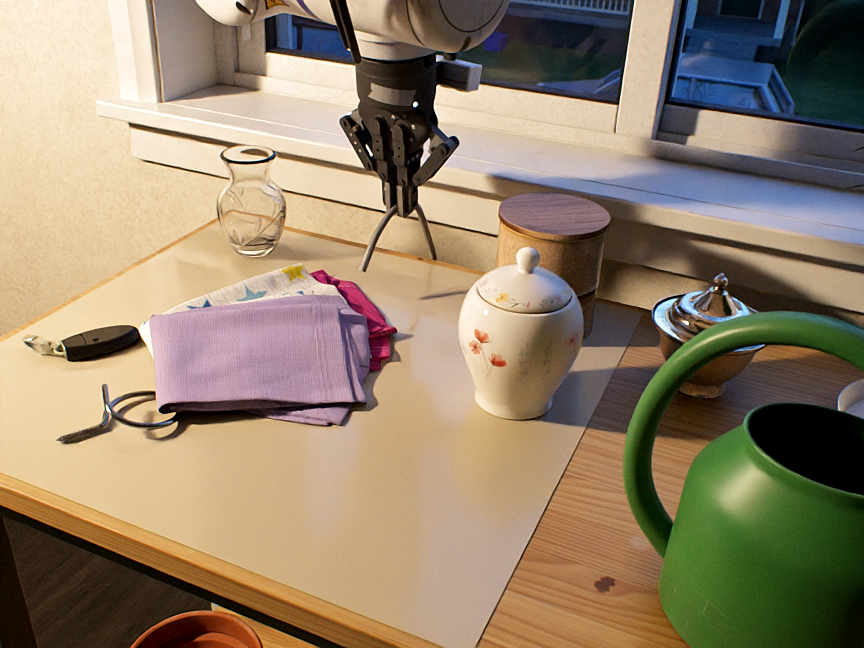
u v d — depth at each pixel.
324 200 1.100
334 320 0.801
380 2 0.538
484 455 0.678
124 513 0.605
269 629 1.206
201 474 0.644
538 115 1.064
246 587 0.556
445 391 0.753
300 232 1.037
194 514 0.607
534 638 0.526
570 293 0.689
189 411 0.713
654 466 0.675
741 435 0.490
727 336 0.473
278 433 0.692
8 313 1.473
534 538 0.601
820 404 0.760
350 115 0.862
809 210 0.891
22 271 1.409
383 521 0.608
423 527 0.605
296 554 0.577
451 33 0.543
